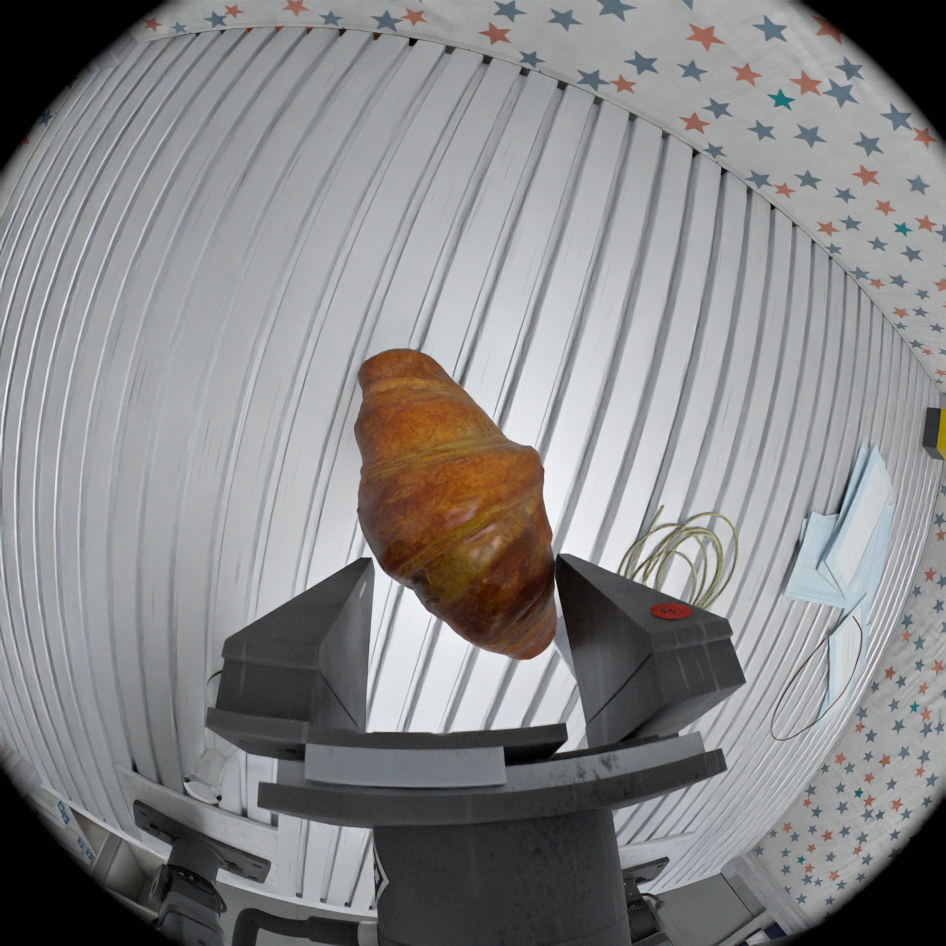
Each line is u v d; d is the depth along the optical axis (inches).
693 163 12.69
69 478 10.00
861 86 4.66
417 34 9.58
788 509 15.23
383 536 6.50
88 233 8.82
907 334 15.05
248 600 11.98
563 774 2.99
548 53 9.64
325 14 8.27
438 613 6.81
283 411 11.29
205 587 11.47
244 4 6.81
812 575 15.44
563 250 11.95
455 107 10.69
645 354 12.85
